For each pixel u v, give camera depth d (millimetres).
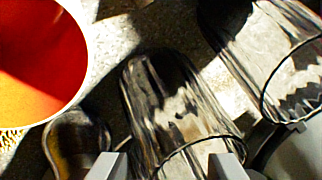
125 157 91
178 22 245
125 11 225
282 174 339
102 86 261
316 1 274
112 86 264
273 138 355
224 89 289
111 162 82
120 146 314
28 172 297
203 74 288
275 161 349
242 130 363
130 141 314
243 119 350
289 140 338
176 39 254
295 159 327
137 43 245
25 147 276
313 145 319
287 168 334
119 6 221
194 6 240
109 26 229
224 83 290
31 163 291
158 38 248
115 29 232
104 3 216
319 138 318
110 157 86
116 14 224
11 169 288
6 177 292
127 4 222
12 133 237
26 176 300
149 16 234
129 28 235
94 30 227
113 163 81
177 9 237
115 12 223
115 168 78
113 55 245
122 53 247
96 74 251
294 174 326
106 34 232
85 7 213
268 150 359
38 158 290
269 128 349
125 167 91
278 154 346
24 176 299
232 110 278
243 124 356
